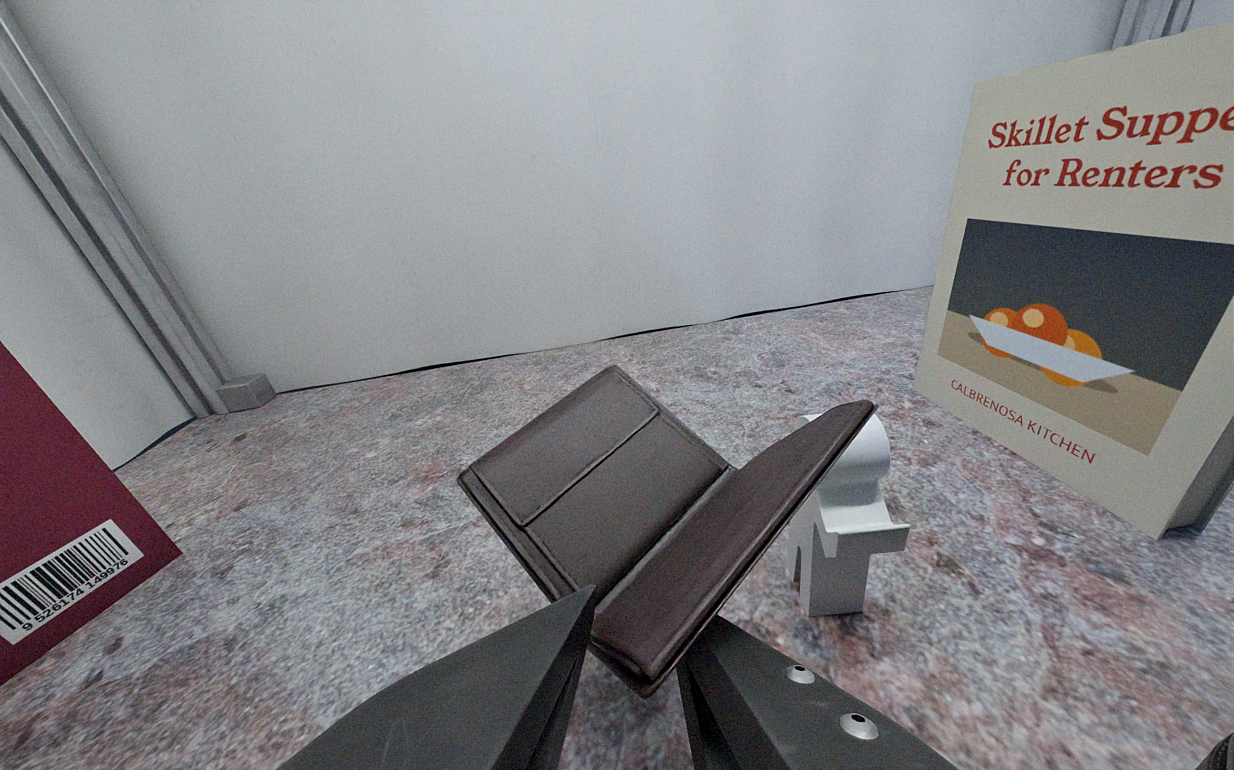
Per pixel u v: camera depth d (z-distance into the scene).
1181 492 0.216
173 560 0.316
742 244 0.595
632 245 0.575
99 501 0.280
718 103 0.510
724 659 0.070
